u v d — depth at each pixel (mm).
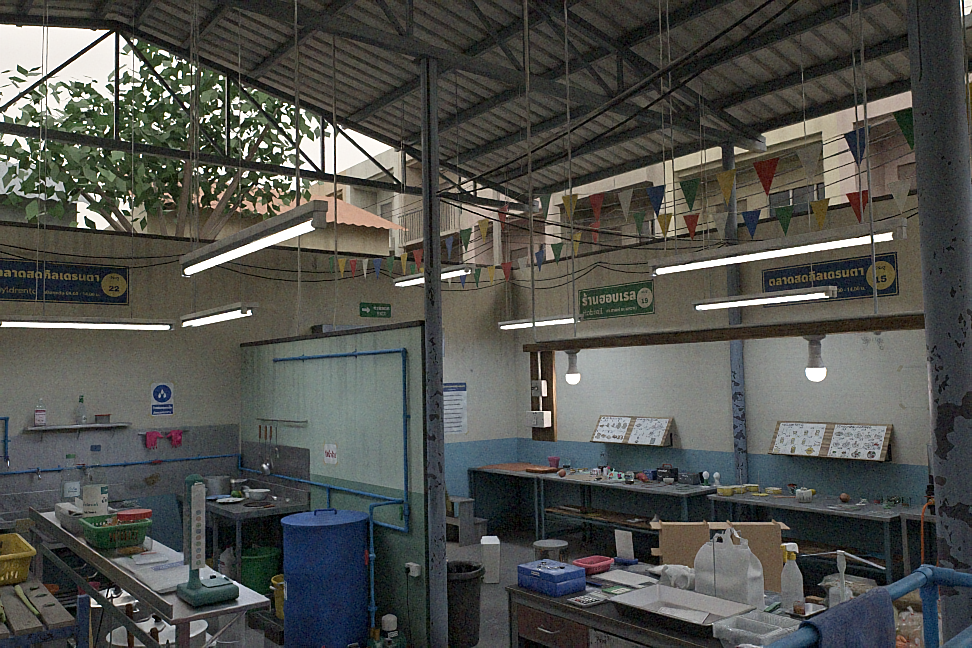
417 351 5236
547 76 7240
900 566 6162
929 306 1974
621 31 6485
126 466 6989
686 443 7788
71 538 2417
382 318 8718
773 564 5810
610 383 8597
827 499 6375
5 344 6477
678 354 7886
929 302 1974
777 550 5812
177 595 1801
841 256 6586
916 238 6118
